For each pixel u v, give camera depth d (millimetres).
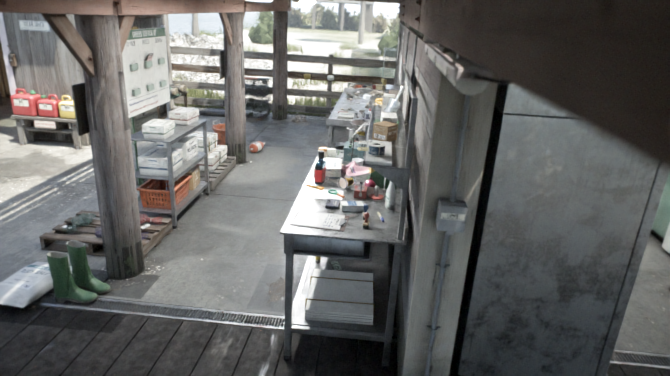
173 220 4682
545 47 630
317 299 3134
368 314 3020
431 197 2224
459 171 2169
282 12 8759
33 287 3466
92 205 5132
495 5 941
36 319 3297
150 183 4896
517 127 2276
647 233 2405
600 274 2501
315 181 3482
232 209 5235
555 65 588
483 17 1047
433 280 2373
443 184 2197
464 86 1484
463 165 2158
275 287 3834
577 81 518
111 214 3631
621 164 2294
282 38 8920
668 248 4726
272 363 3019
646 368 3167
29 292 3423
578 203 2379
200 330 3283
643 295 4026
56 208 5010
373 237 2725
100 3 3026
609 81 445
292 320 3040
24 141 7000
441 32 1801
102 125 3381
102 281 3779
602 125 452
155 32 4762
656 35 375
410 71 4209
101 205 3601
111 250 3724
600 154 2286
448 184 2195
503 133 2292
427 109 2449
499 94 2364
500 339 2692
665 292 4091
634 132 395
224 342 3180
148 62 4622
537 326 2642
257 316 3477
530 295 2580
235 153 6654
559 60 576
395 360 3130
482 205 2527
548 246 2472
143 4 3558
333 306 3080
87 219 4431
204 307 3532
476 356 2746
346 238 2703
